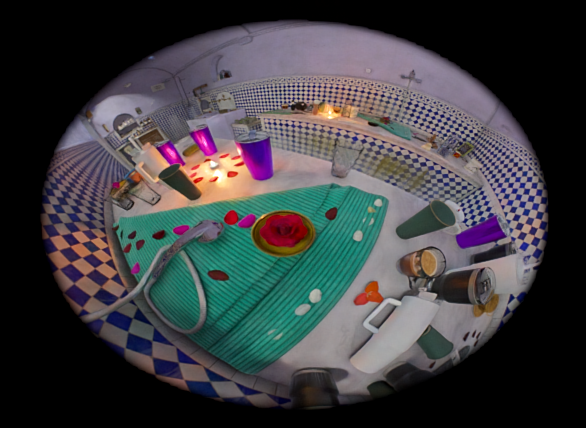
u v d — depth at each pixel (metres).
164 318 0.154
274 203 0.318
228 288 0.215
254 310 0.202
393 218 0.330
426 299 0.149
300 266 0.256
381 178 1.089
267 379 0.092
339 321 0.194
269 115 1.005
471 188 0.573
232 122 1.767
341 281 0.230
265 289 0.223
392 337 0.117
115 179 0.635
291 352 0.151
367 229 0.292
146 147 0.228
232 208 0.311
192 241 0.232
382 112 0.956
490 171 0.400
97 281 0.094
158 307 0.172
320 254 0.269
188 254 0.252
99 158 0.491
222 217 0.307
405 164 0.832
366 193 0.365
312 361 0.133
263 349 0.144
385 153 0.856
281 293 0.224
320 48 0.419
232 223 0.297
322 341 0.167
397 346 0.096
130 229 0.279
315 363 0.129
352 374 0.094
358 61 0.482
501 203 0.298
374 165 1.014
